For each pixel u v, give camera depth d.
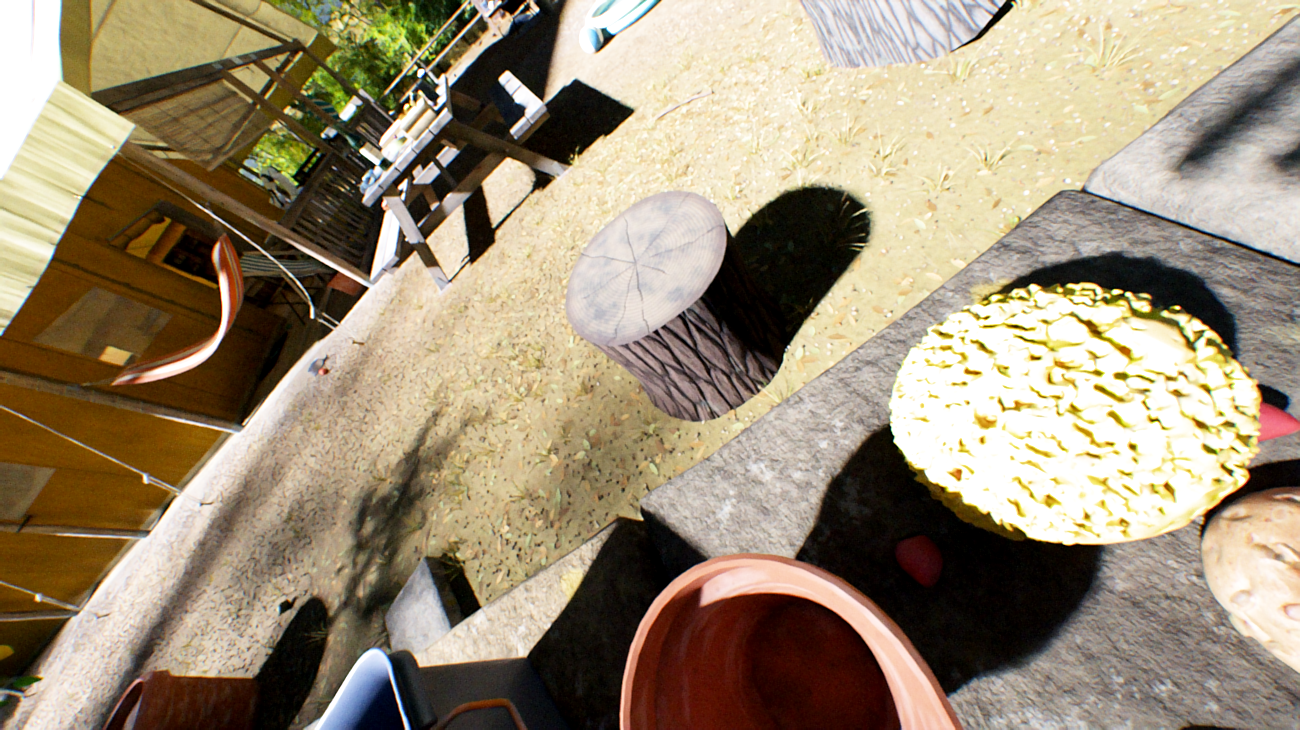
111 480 4.185
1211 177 0.216
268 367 4.885
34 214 2.247
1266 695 0.137
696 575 0.168
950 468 0.172
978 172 1.008
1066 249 0.243
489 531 1.385
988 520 0.171
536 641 0.323
